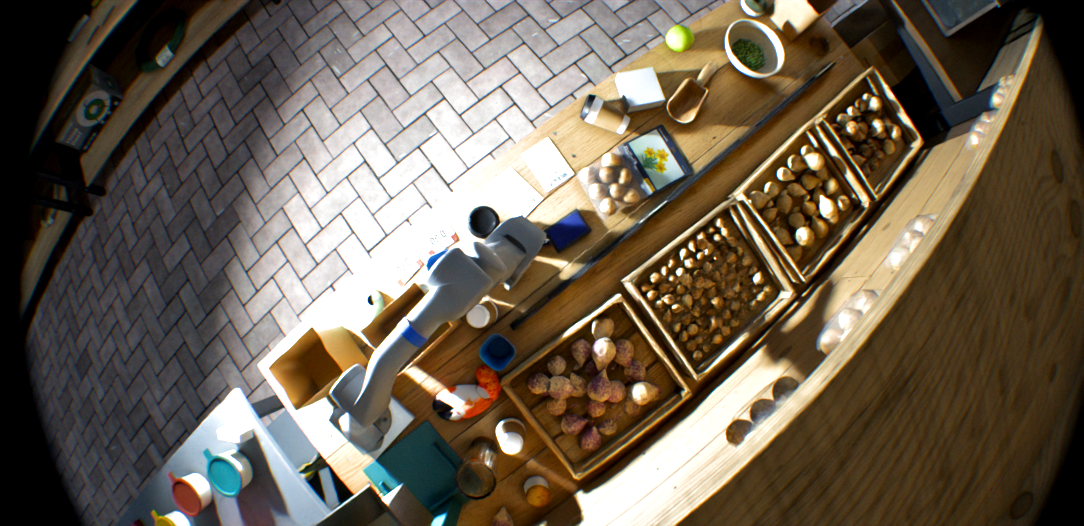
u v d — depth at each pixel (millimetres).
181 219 1857
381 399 620
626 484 933
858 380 235
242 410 1041
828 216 1078
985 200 250
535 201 1115
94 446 1721
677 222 1134
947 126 1169
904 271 256
